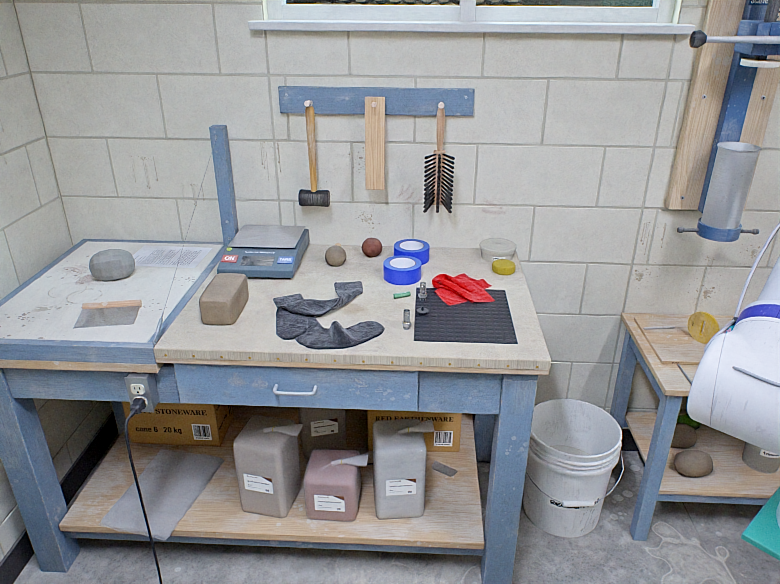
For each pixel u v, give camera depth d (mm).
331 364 1532
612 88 1882
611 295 2187
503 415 1600
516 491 1712
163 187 2090
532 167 2000
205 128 1995
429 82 1899
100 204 2128
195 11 1842
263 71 1908
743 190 1810
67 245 2174
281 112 1943
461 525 1893
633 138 1944
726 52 1790
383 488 1849
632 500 2238
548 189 2029
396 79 1900
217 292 1628
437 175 1940
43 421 2063
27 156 1947
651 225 2067
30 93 1949
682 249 2099
